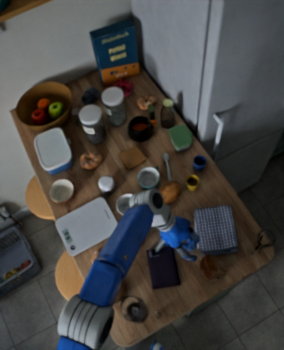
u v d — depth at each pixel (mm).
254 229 1202
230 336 1942
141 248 1175
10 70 1225
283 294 2029
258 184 2294
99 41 1205
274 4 823
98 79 1456
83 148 1321
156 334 1946
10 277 2031
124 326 1082
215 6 769
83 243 1162
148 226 778
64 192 1242
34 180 1577
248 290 2038
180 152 1314
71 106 1400
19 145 1629
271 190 2279
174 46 1103
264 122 1481
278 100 1359
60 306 1997
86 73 1469
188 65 1089
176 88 1289
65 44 1266
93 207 1210
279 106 1414
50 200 1240
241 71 1044
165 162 1297
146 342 1929
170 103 1230
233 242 1106
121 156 1293
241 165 1808
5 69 1207
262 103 1312
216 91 1077
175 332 1950
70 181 1216
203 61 998
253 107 1304
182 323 1969
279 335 1943
